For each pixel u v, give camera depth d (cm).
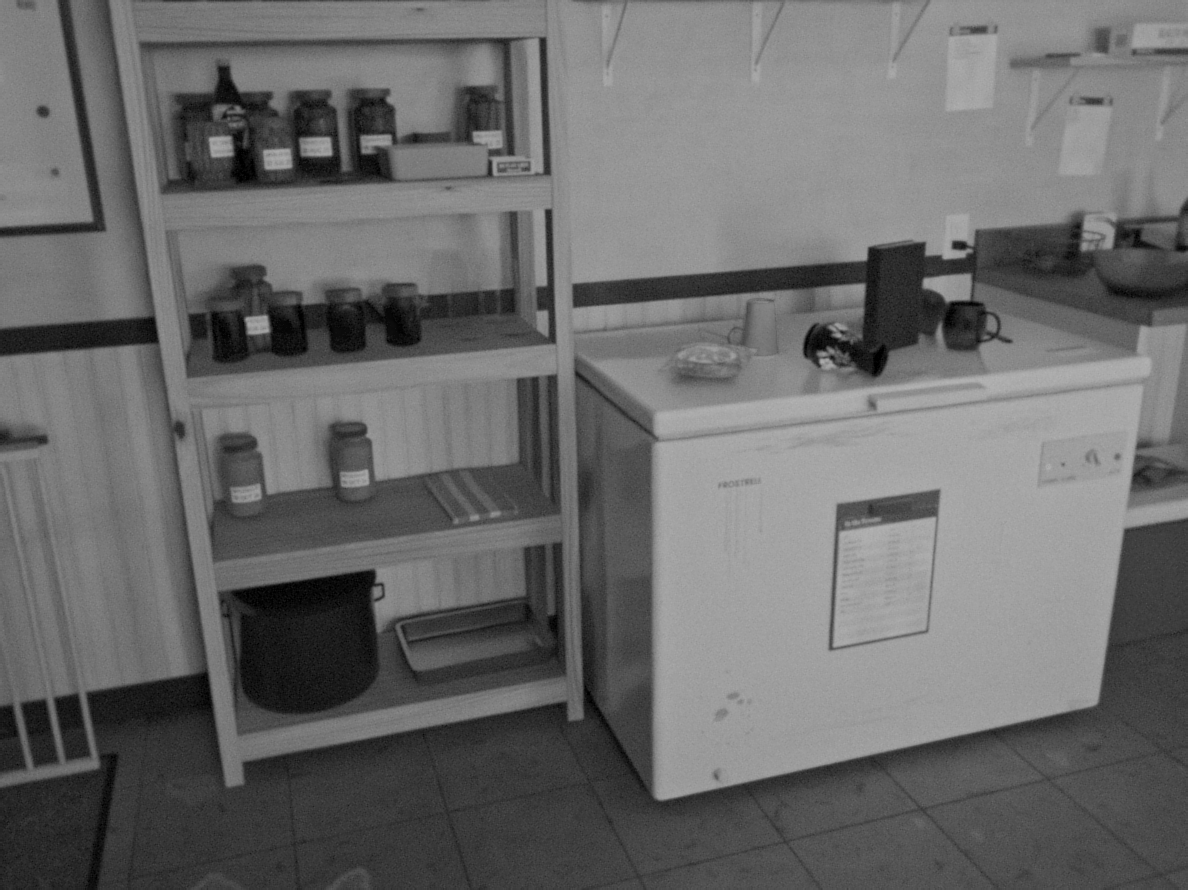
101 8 215.7
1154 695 259.1
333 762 241.0
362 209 206.1
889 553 217.5
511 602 275.3
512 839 215.3
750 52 257.7
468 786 231.7
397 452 261.1
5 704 251.0
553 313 224.8
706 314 274.4
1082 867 204.2
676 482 199.0
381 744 247.1
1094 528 232.7
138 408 240.3
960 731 238.7
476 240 251.6
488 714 247.2
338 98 233.6
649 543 204.2
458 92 240.6
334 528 233.2
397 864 209.2
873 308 226.7
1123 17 284.7
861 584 217.7
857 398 204.5
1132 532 269.8
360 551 226.4
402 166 209.6
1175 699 257.3
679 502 200.4
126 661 256.5
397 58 234.8
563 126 212.5
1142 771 231.4
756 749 223.2
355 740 248.9
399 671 254.1
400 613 273.8
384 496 250.5
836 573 215.1
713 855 209.6
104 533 246.2
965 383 210.4
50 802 228.7
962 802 223.0
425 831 218.2
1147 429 329.2
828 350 212.5
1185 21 290.7
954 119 278.9
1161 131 298.3
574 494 236.9
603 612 239.5
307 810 225.3
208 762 242.1
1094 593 238.4
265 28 192.0
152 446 243.6
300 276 242.2
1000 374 213.4
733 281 272.6
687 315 273.0
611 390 215.0
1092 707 254.9
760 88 261.0
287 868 208.8
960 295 295.2
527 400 258.6
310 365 213.3
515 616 275.7
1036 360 222.0
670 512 200.5
